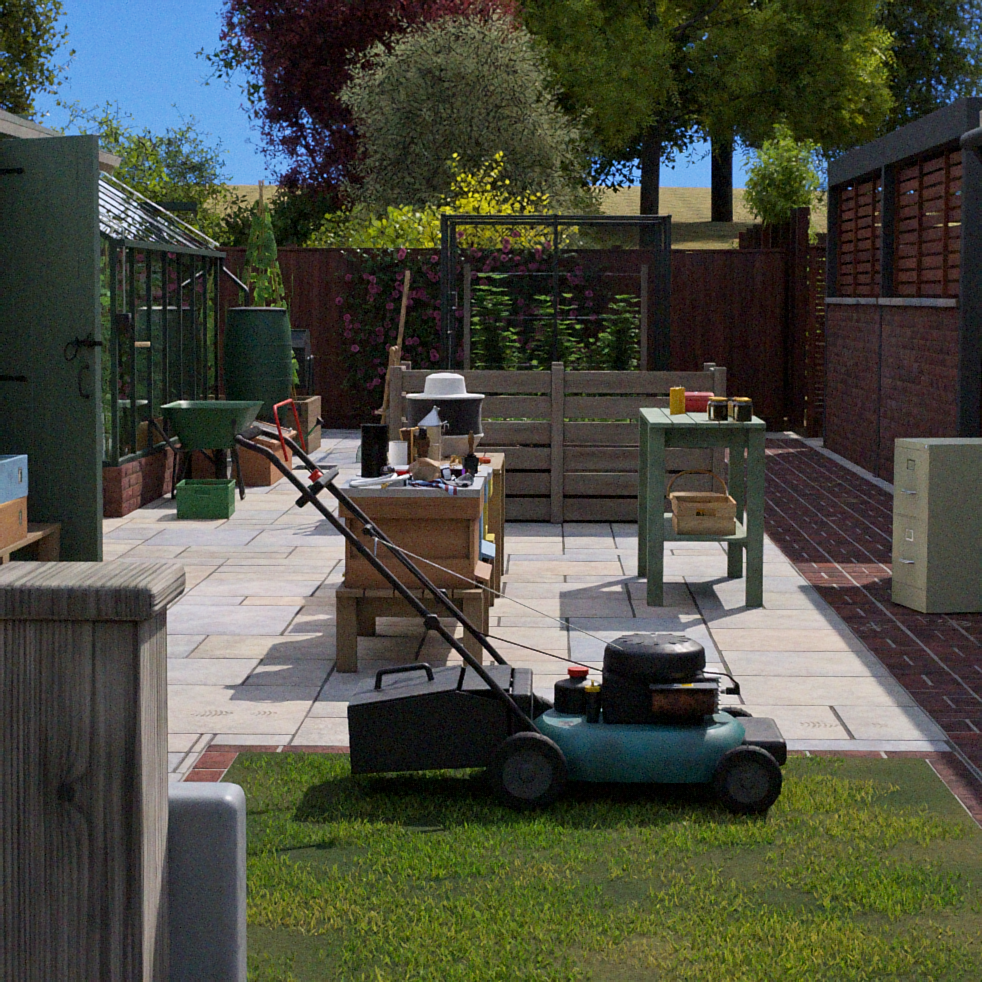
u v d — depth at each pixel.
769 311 22.049
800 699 7.429
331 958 4.498
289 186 34.883
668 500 13.100
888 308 16.128
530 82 29.621
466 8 36.014
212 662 8.116
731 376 22.114
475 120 29.787
